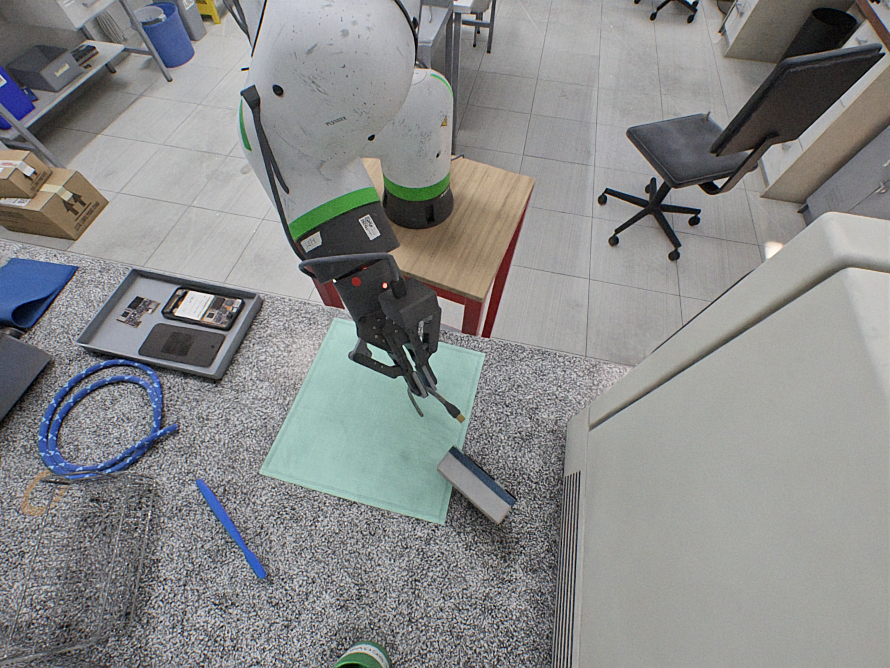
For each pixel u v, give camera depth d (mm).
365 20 220
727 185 1537
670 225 2054
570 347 1689
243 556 515
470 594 498
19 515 535
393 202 729
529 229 2025
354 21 217
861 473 156
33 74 2120
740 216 2095
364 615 486
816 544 168
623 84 2707
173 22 2572
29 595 447
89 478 501
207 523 533
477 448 589
